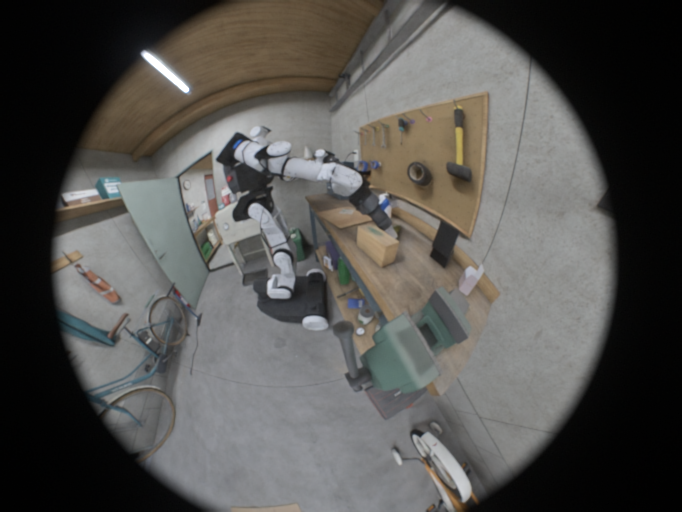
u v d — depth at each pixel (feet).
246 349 2.468
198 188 4.069
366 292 1.414
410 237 1.645
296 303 3.427
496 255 0.471
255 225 4.066
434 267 1.140
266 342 2.842
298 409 1.201
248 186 1.499
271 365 2.259
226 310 3.460
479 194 0.493
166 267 1.358
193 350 1.341
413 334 0.316
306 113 2.343
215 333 2.491
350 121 2.058
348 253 1.428
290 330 3.277
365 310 2.704
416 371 0.209
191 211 3.810
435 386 0.254
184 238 2.707
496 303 0.421
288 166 0.954
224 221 3.358
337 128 2.887
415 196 1.633
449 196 0.991
